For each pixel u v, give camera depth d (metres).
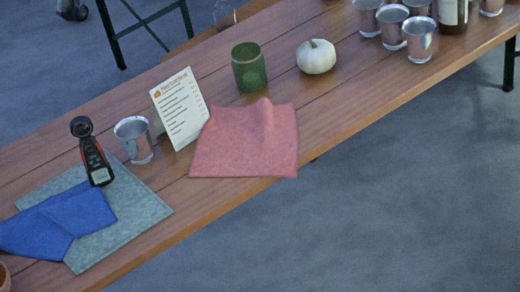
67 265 1.606
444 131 2.836
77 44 3.566
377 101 1.819
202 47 2.067
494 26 1.951
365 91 1.849
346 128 1.771
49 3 3.850
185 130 1.797
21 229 1.675
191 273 2.549
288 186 2.757
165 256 2.615
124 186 1.737
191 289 2.504
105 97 1.977
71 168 1.803
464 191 2.625
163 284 2.534
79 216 1.680
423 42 1.846
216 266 2.554
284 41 2.033
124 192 1.724
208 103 1.902
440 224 2.542
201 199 1.681
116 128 1.755
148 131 1.751
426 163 2.739
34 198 1.752
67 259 1.611
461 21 1.927
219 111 1.869
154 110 1.775
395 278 2.420
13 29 3.732
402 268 2.442
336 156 2.827
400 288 2.392
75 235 1.643
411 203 2.621
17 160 1.857
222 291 2.481
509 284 2.346
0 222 1.717
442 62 1.883
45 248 1.640
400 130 2.873
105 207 1.695
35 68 3.482
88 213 1.688
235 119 1.843
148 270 2.584
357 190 2.697
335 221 2.615
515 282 2.347
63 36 3.628
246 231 2.640
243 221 2.673
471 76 3.024
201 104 1.805
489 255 2.429
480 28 1.953
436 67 1.873
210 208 1.659
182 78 1.760
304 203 2.691
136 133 1.796
